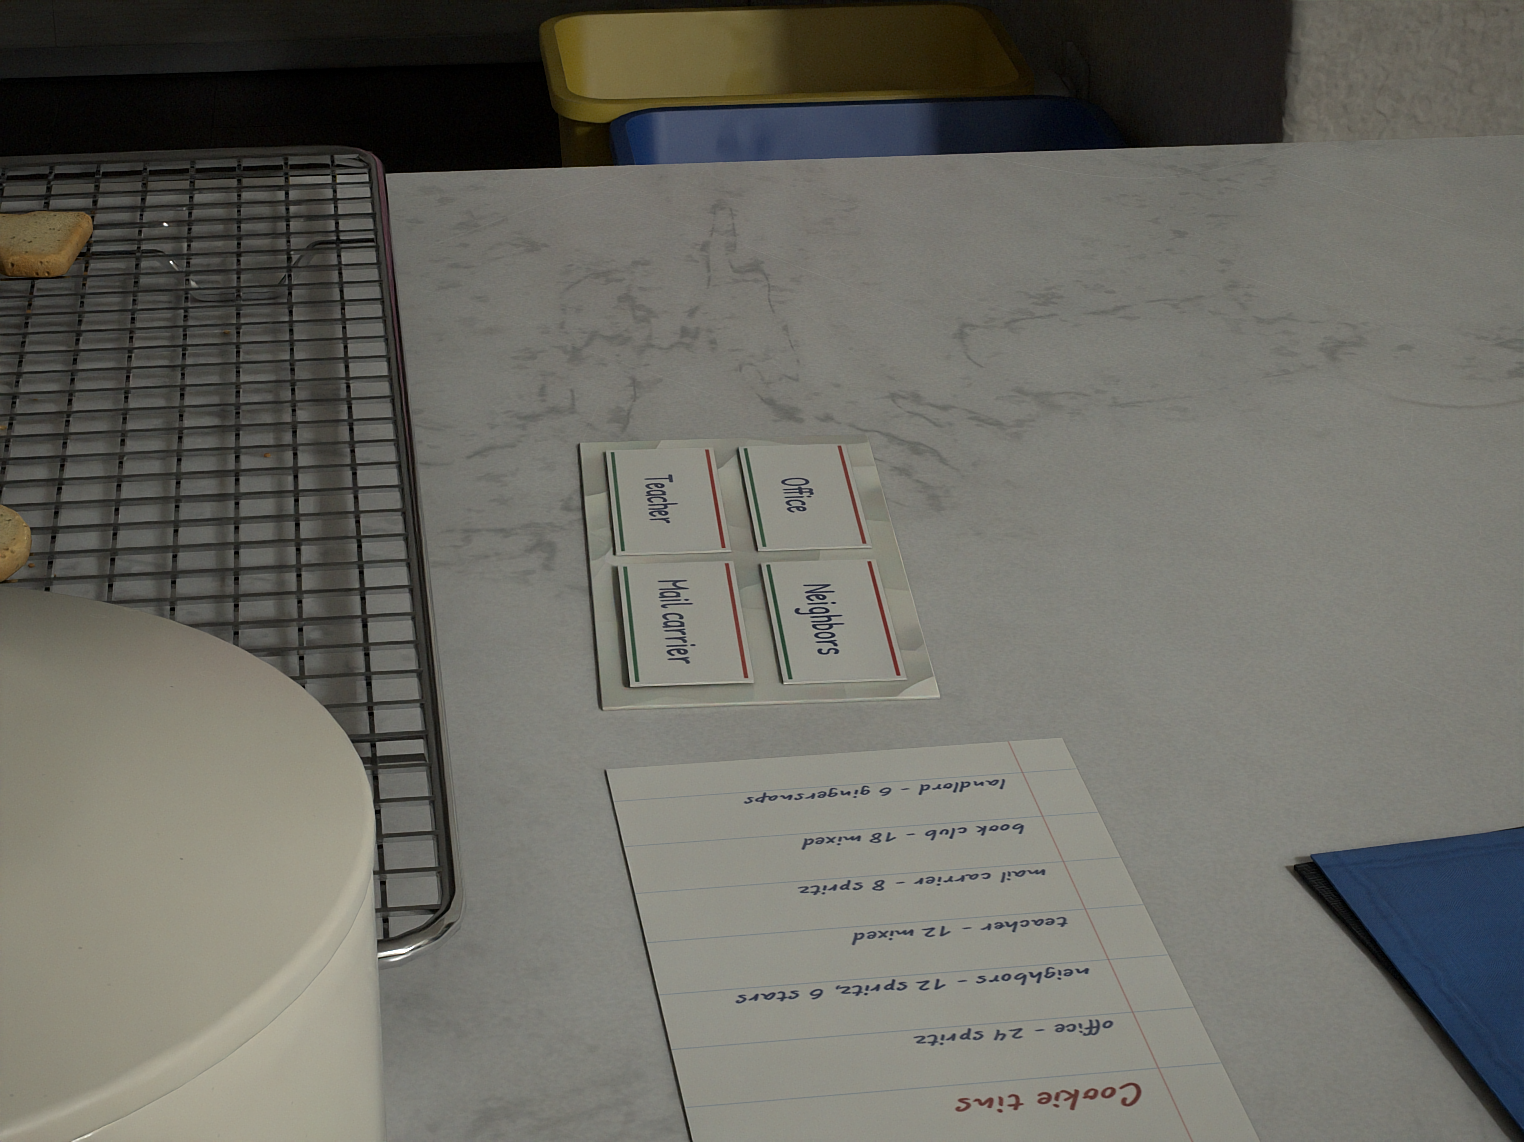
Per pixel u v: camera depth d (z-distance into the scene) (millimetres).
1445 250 934
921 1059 576
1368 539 765
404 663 708
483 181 984
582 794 658
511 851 639
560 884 628
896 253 931
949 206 966
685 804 654
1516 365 859
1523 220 957
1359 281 913
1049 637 720
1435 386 846
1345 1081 571
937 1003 591
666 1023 585
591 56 2800
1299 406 834
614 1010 590
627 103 2576
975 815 651
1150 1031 583
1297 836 645
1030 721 686
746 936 611
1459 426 824
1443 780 665
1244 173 992
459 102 4056
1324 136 2148
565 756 672
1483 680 703
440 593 738
